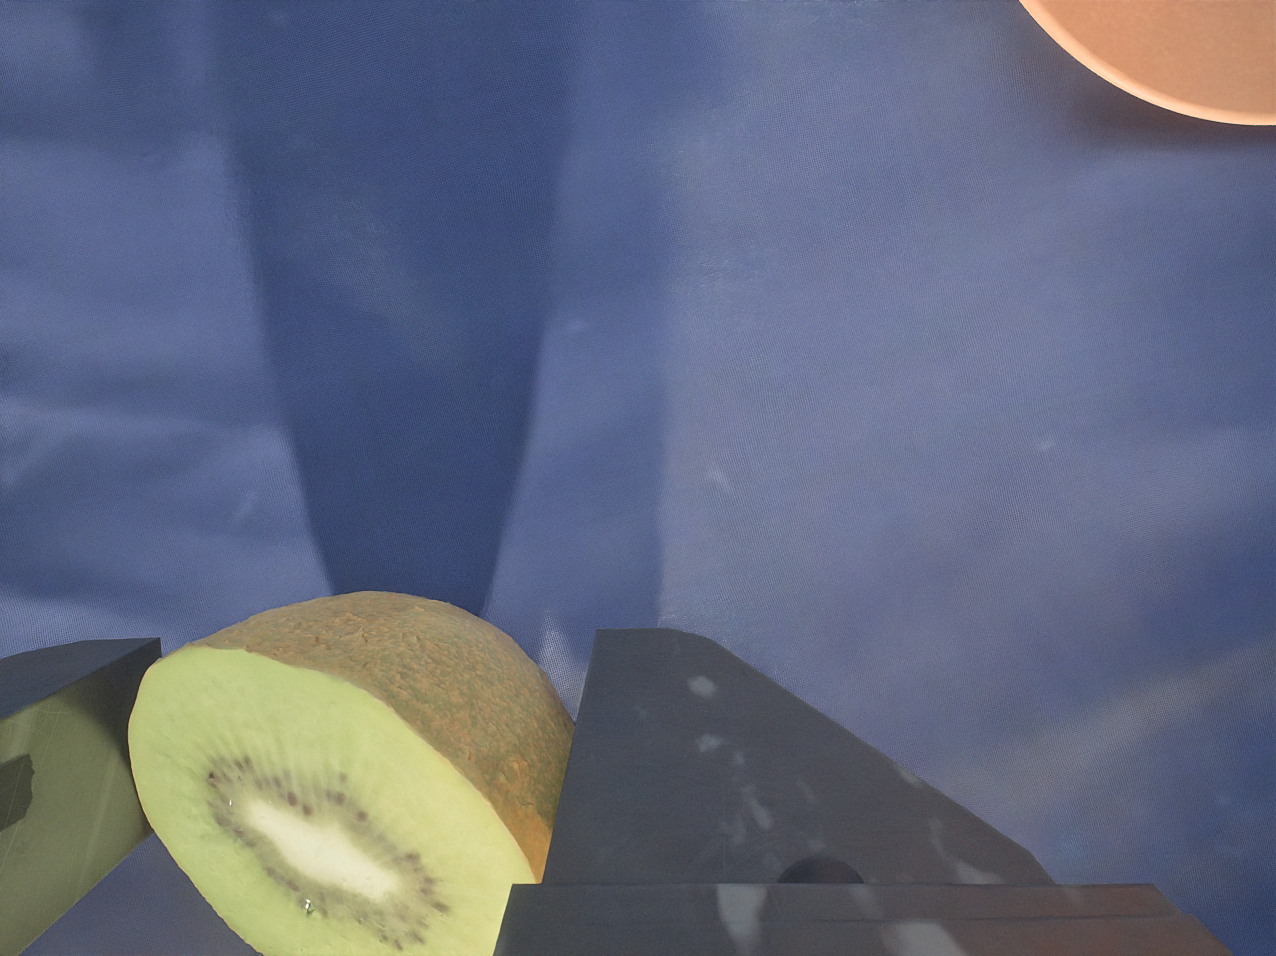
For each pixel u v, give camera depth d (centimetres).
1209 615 13.9
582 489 13.4
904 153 13.4
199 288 13.1
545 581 13.5
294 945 11.2
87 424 13.1
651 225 13.3
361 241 13.2
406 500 13.4
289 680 9.3
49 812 9.6
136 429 13.2
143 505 13.2
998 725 13.9
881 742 13.8
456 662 9.8
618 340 13.4
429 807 9.1
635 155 13.2
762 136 13.3
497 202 13.2
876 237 13.4
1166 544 13.8
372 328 13.2
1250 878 14.1
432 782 9.0
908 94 13.3
